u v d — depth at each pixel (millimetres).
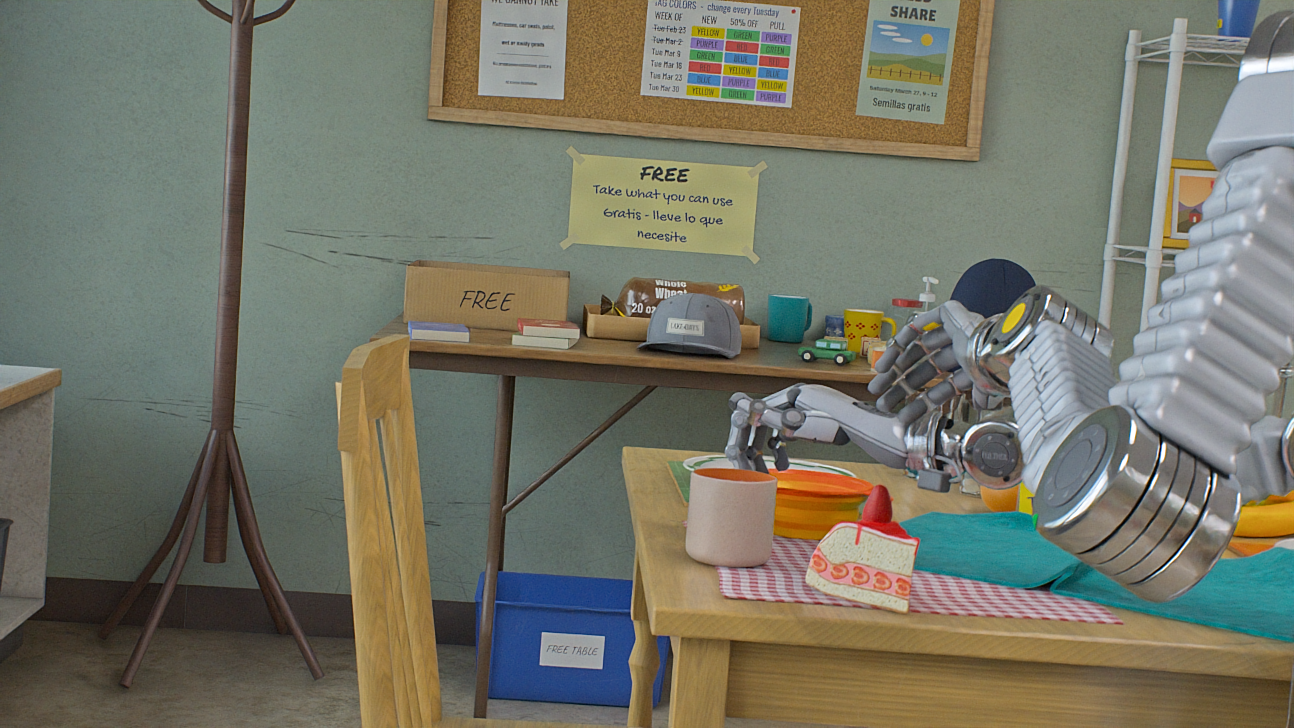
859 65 4160
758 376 3582
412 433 2134
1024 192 4215
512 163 4170
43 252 4156
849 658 1561
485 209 4178
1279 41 1188
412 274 3849
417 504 2139
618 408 4235
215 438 3910
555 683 3857
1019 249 4228
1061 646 1525
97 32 4111
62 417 4195
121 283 4169
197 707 3665
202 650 4077
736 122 4164
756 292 4218
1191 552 1084
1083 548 1099
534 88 4140
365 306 4192
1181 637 1553
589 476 4249
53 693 3695
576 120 4144
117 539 4228
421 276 3850
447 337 3539
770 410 1756
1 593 3992
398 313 4196
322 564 4249
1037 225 4224
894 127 4177
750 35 4145
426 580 2150
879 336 3999
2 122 4124
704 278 4211
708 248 4203
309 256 4176
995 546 1870
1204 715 1576
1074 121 4202
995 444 1681
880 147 4172
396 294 4191
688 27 4138
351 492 1791
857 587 1578
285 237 4170
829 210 4204
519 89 4139
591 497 4254
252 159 4150
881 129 4176
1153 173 4220
